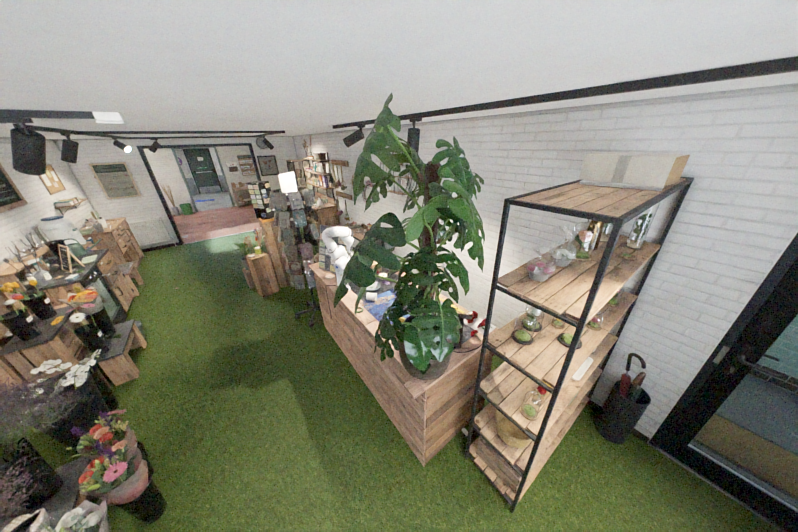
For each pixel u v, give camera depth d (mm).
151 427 2124
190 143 5560
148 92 879
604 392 2071
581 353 1252
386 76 755
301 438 2020
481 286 2828
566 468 1783
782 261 1220
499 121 2140
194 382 2517
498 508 1608
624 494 1650
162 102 1085
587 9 385
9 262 2699
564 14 399
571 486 1697
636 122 1484
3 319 1971
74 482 1486
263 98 1061
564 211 849
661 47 568
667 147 1415
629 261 1327
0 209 2864
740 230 1293
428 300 919
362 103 1284
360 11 372
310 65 625
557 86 987
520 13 392
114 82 732
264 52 527
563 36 488
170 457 1913
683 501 1615
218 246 5877
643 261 1323
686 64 719
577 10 388
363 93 1014
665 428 1800
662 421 1800
